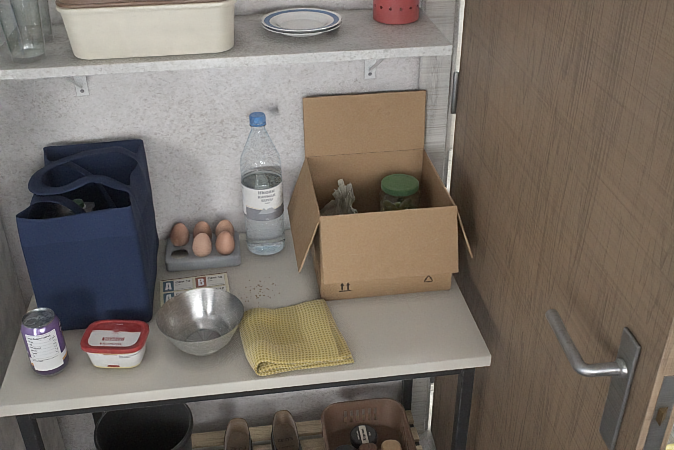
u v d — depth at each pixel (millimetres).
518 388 1358
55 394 1308
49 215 1454
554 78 1101
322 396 2081
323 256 1439
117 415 1765
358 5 1531
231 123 1626
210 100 1593
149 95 1569
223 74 1567
